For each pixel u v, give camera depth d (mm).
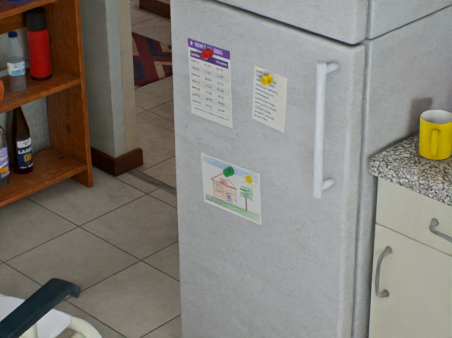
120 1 4315
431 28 2805
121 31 4369
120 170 4594
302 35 2698
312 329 3044
